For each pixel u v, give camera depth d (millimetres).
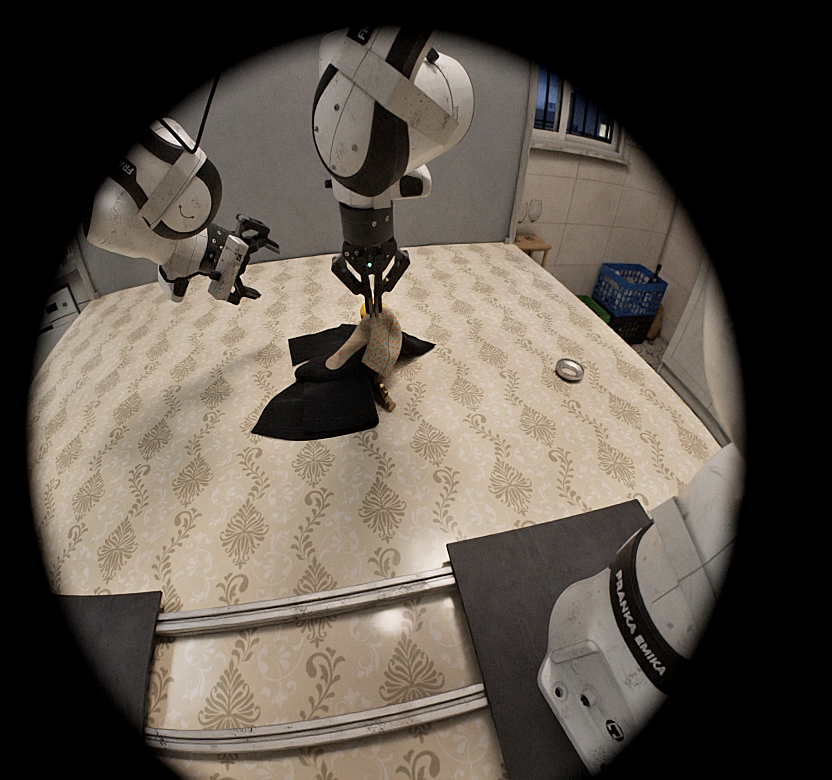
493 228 1130
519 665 301
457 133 292
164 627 330
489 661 305
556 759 246
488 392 607
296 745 267
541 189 1752
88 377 681
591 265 2119
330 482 481
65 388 659
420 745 282
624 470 483
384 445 526
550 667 290
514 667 300
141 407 602
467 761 271
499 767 265
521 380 629
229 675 320
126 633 316
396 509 450
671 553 169
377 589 364
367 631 351
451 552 381
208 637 344
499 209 1088
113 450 529
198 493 471
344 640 345
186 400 611
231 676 319
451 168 981
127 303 933
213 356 706
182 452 524
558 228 1920
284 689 313
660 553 192
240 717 295
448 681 317
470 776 263
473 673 321
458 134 296
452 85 254
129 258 954
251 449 526
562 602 325
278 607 352
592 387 614
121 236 355
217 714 295
